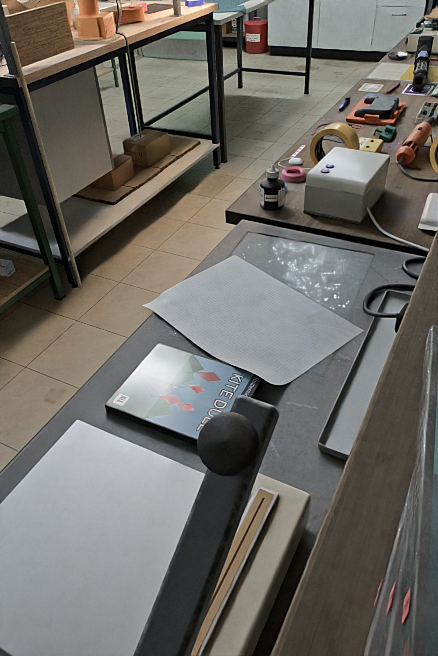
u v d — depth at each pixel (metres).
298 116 3.866
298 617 0.199
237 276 0.900
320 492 0.573
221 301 0.848
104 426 0.660
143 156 2.811
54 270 2.145
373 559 0.214
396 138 1.347
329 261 0.923
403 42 2.138
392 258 0.920
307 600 0.203
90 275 2.369
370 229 1.001
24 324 2.117
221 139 3.175
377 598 0.202
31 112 1.785
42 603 0.438
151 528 0.485
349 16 4.749
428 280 0.361
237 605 0.434
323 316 0.805
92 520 0.494
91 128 2.161
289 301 0.838
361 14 4.695
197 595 0.346
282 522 0.488
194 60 5.324
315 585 0.207
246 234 1.010
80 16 2.034
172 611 0.347
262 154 3.347
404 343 0.313
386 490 0.238
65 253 2.174
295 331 0.781
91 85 2.094
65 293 2.270
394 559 0.200
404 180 1.157
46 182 1.970
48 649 0.411
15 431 1.689
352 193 0.987
